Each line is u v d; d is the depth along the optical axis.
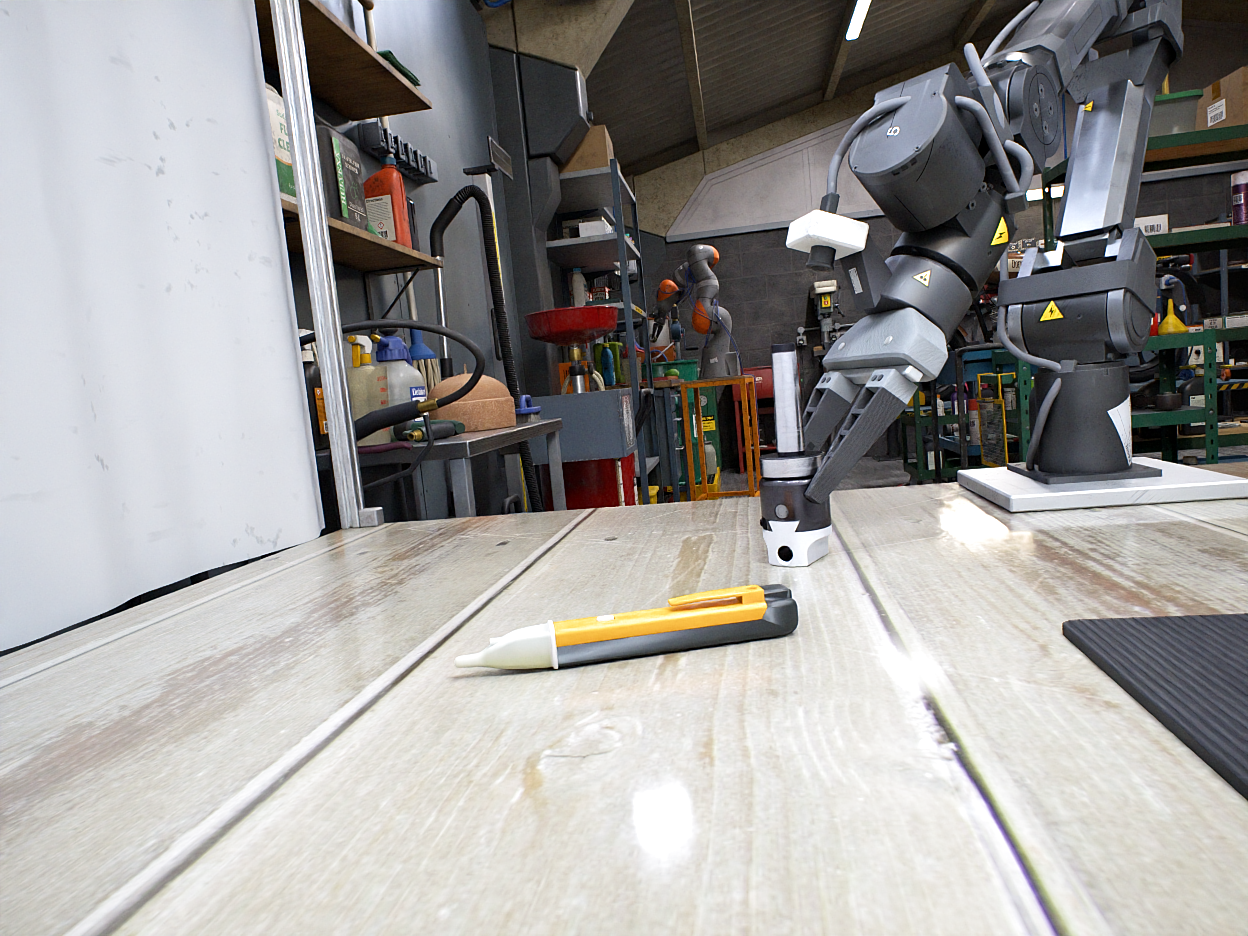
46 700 0.366
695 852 0.199
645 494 3.808
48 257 0.518
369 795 0.245
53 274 0.521
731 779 0.233
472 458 2.806
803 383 7.051
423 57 2.651
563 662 0.338
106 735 0.316
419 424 1.620
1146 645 0.292
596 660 0.340
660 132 6.996
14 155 0.498
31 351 0.498
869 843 0.195
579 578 0.502
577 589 0.474
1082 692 0.268
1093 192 0.621
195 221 0.662
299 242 1.660
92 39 0.579
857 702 0.277
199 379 0.660
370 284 2.123
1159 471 0.585
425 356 2.239
